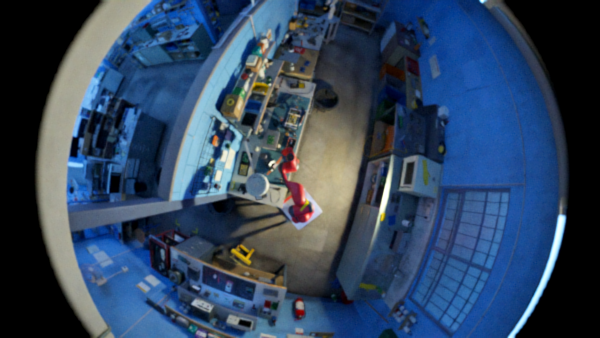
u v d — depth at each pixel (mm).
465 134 1211
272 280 2391
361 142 2808
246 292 1750
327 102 2796
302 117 1949
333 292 2643
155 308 978
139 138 1916
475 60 831
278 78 1879
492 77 650
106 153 1840
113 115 1825
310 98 1989
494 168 782
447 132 1529
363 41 2965
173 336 765
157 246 1708
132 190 2462
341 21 2833
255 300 1773
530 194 313
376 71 2924
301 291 2610
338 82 2846
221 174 1593
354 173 2772
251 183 1419
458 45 1041
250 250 2601
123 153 1683
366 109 2850
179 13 1413
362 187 2769
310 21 2002
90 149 1380
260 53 1238
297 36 1965
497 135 740
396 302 1387
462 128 1259
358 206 2605
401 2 1838
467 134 1179
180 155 845
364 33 2990
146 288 1201
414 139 1985
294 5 1654
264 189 1430
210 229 2573
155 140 2368
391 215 1877
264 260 2606
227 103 1124
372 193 2500
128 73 2535
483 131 933
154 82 2607
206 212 2584
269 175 1910
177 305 1293
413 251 1681
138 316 672
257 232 2626
